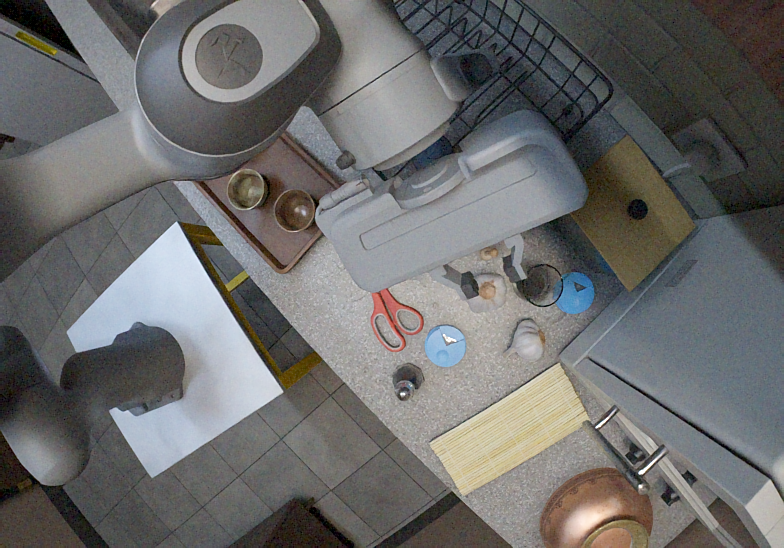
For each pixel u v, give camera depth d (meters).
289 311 0.661
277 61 0.184
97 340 0.798
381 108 0.235
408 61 0.230
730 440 0.215
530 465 0.617
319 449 1.576
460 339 0.614
